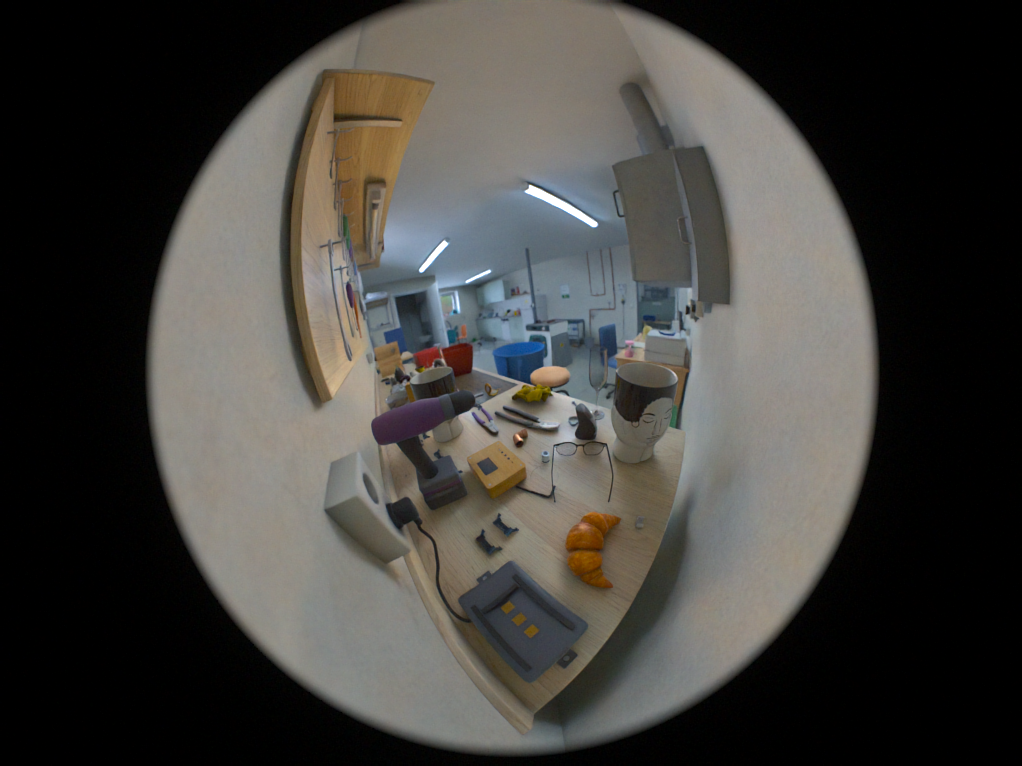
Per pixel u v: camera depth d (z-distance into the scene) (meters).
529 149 0.781
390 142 0.217
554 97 0.336
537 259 4.560
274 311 0.088
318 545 0.055
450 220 1.740
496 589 0.152
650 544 0.181
